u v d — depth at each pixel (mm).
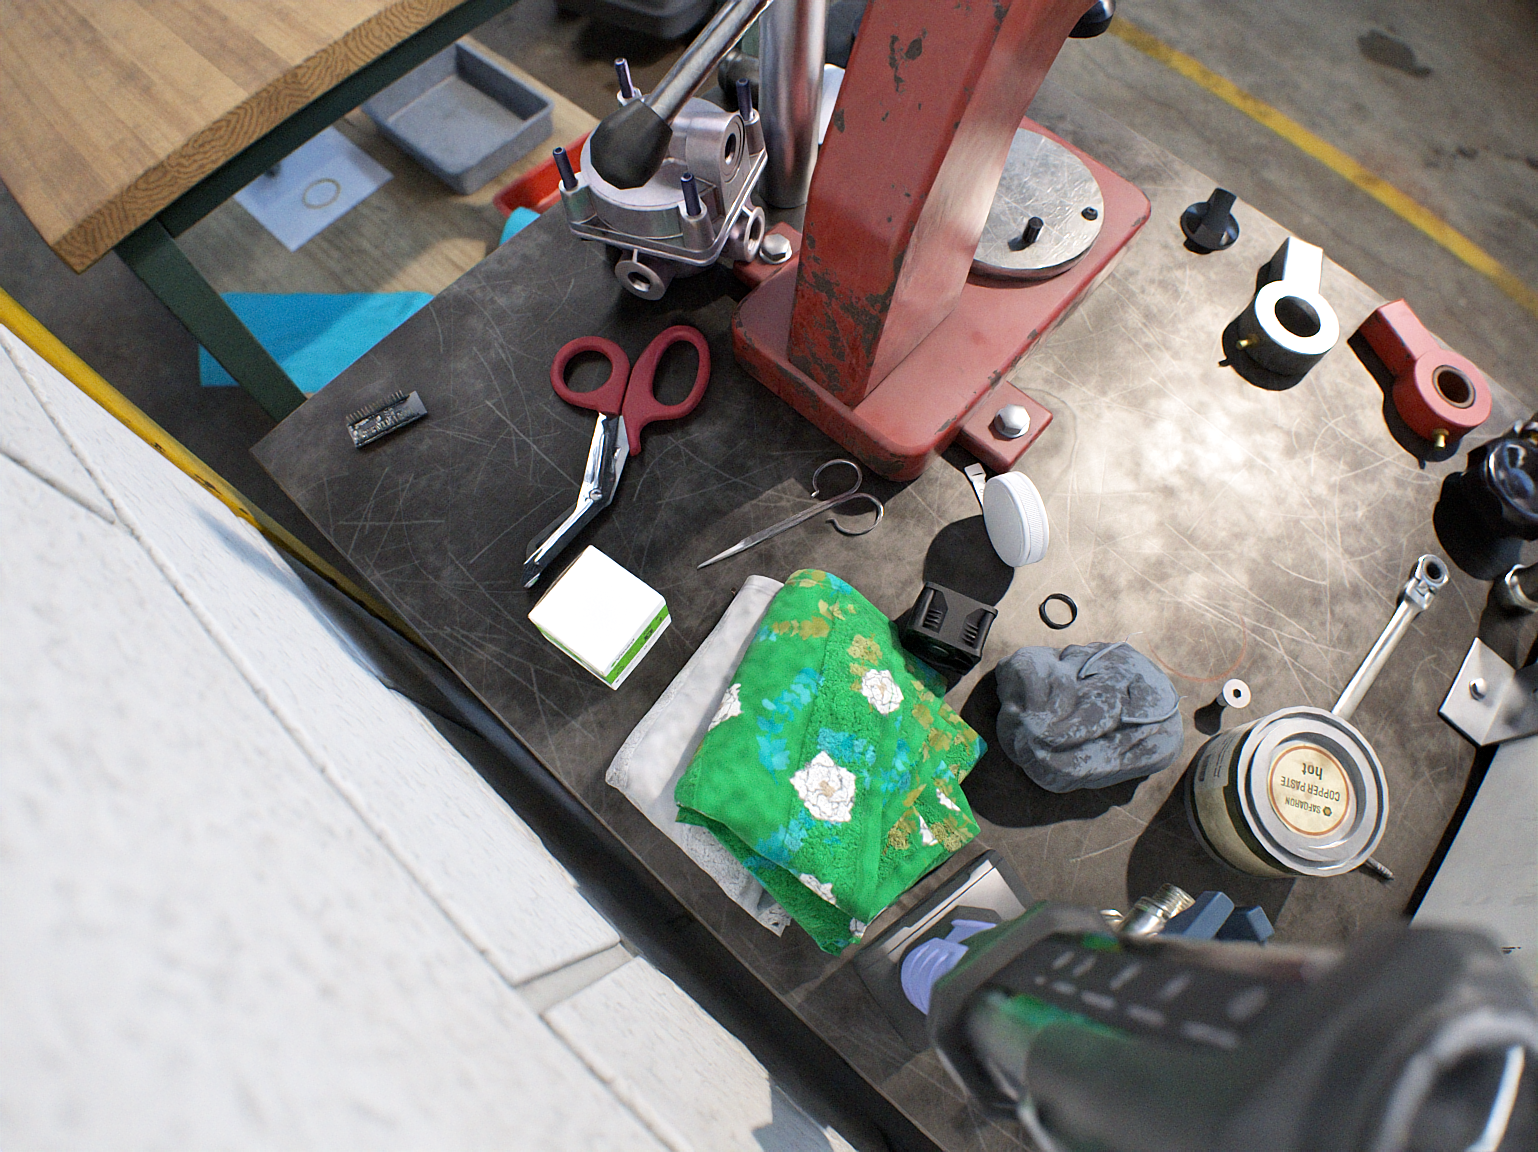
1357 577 476
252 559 412
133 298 1531
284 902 146
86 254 517
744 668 406
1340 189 1655
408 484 493
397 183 1319
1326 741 389
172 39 564
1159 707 405
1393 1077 82
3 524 167
